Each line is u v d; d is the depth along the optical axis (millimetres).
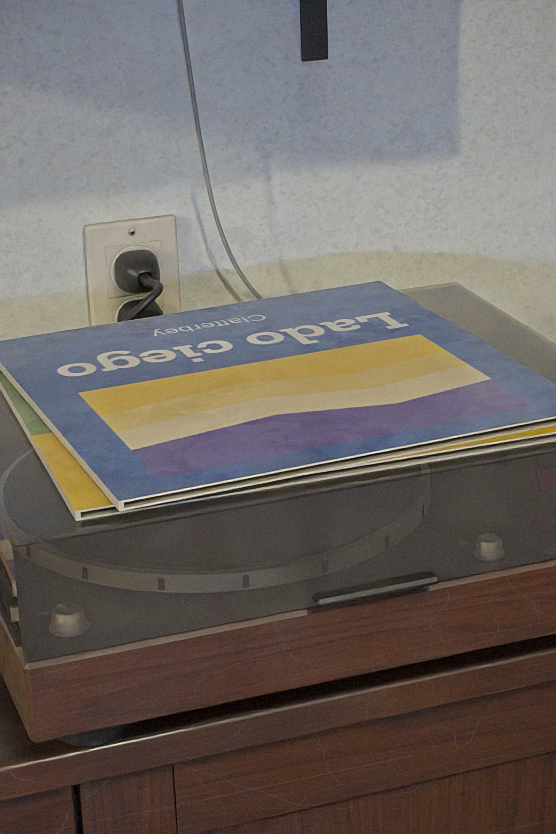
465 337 1270
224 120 1429
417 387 1179
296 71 1436
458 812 1224
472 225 1535
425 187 1508
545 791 1244
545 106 1520
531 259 1565
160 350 1267
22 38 1354
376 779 1185
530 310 1582
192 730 1109
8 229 1399
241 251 1471
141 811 1131
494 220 1540
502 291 1566
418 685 1156
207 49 1405
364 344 1263
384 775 1186
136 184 1422
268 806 1163
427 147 1496
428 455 1100
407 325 1299
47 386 1206
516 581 1130
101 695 1056
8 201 1392
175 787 1134
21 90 1367
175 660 1065
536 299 1580
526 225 1552
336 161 1473
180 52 1399
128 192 1422
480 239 1542
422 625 1117
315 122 1455
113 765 1098
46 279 1423
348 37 1441
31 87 1368
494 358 1227
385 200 1499
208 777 1140
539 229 1558
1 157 1378
